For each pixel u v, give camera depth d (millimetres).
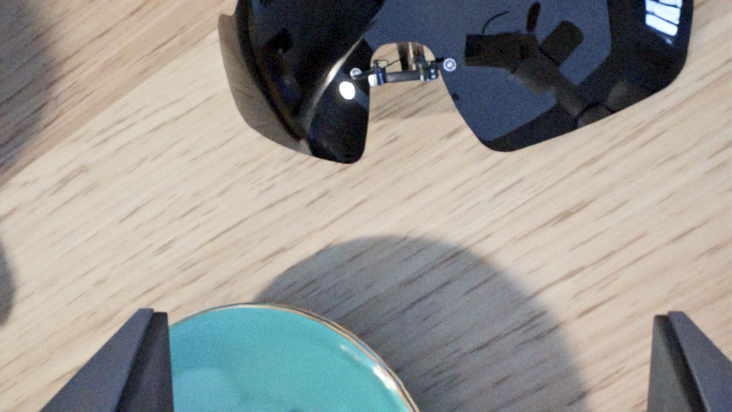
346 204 394
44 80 443
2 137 446
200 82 419
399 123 391
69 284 428
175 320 411
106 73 433
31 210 438
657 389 194
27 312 433
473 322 374
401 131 390
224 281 406
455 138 383
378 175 391
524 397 366
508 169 376
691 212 355
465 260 377
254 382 391
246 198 407
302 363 382
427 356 378
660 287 355
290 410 389
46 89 442
